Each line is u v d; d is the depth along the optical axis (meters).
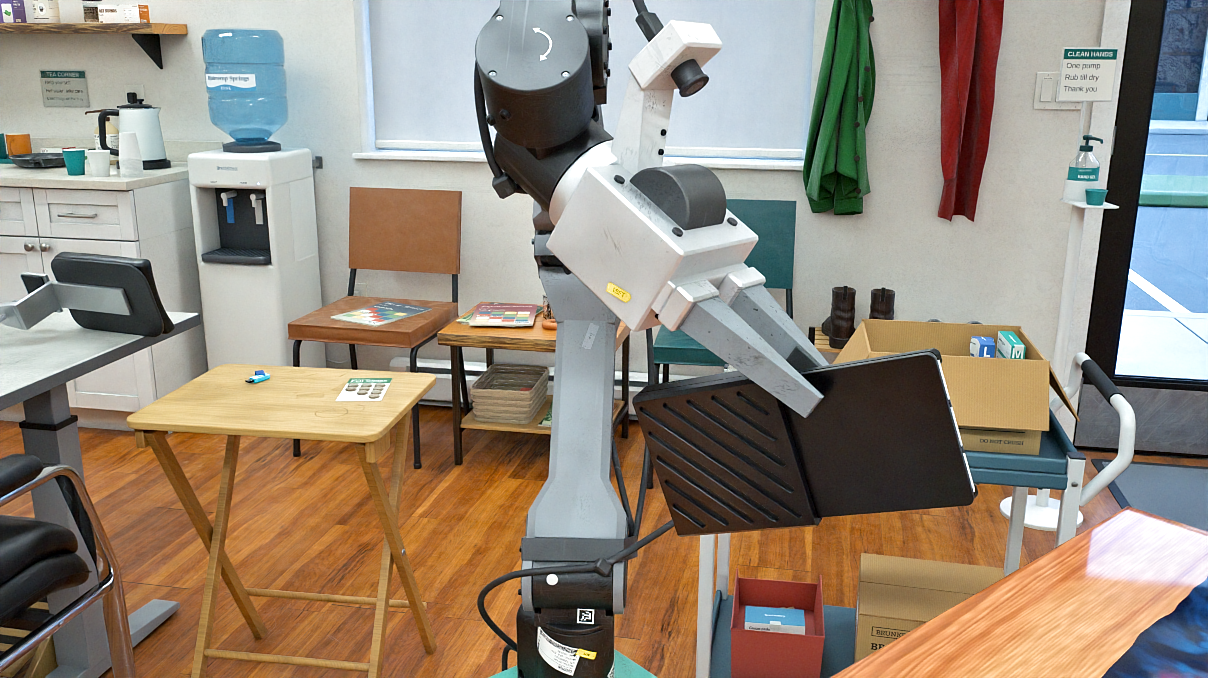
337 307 3.610
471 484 3.300
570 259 0.559
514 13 0.541
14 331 2.211
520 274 3.839
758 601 2.252
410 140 3.878
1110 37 3.243
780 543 2.915
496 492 3.241
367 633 2.453
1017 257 3.480
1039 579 1.147
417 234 3.691
